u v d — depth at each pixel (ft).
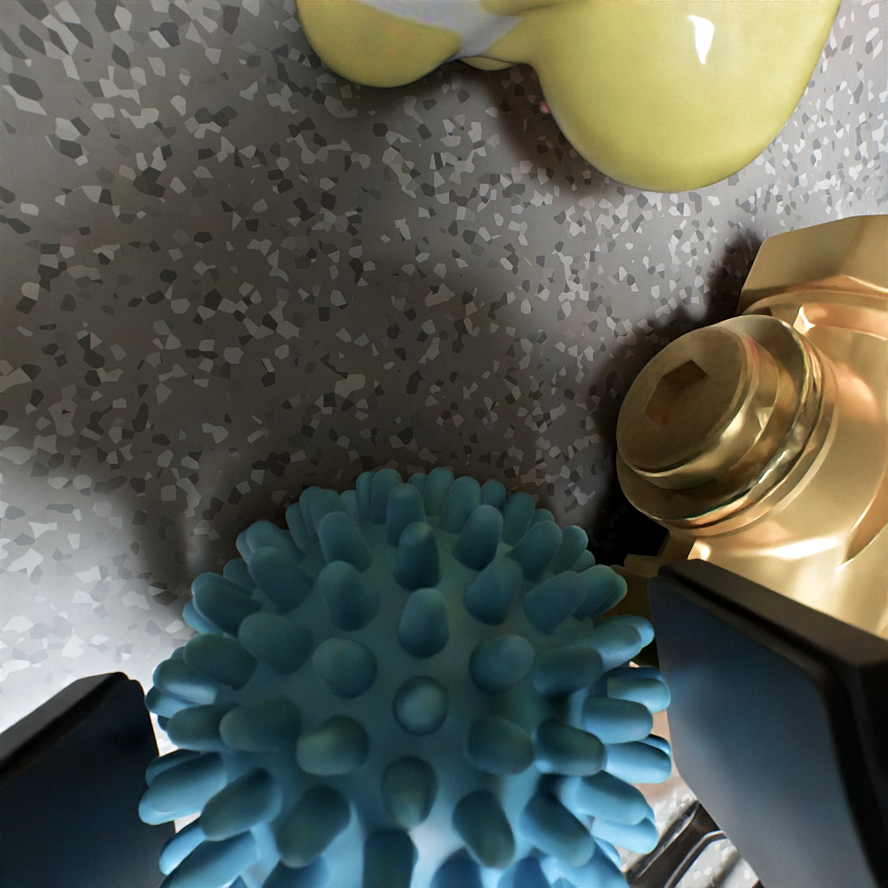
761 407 0.297
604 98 0.257
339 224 0.344
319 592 0.221
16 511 0.299
